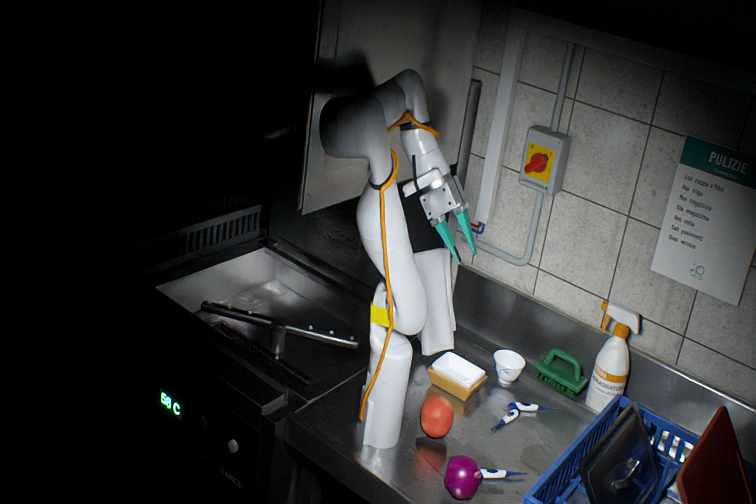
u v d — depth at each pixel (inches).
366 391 66.71
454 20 73.06
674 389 75.78
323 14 58.27
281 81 61.19
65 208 91.97
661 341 76.69
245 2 61.91
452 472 63.35
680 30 70.24
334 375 77.02
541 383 80.14
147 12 69.49
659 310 76.22
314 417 70.60
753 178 68.51
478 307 87.94
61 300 133.51
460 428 72.74
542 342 83.74
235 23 63.02
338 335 86.44
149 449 82.25
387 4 64.10
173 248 89.81
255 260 98.43
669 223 73.72
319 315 96.34
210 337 77.78
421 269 82.14
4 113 123.81
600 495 61.67
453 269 90.24
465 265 88.44
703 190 71.28
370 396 67.32
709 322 73.48
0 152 112.32
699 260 72.66
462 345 85.27
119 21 72.27
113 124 123.90
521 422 75.14
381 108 53.09
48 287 102.01
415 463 67.37
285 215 99.01
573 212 79.82
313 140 61.71
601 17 74.39
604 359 76.24
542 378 81.35
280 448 70.87
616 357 75.68
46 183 96.08
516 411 75.64
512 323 85.60
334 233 94.44
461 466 63.30
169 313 81.25
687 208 72.45
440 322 82.87
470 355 84.31
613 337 76.32
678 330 75.44
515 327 85.46
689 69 69.10
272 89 61.95
